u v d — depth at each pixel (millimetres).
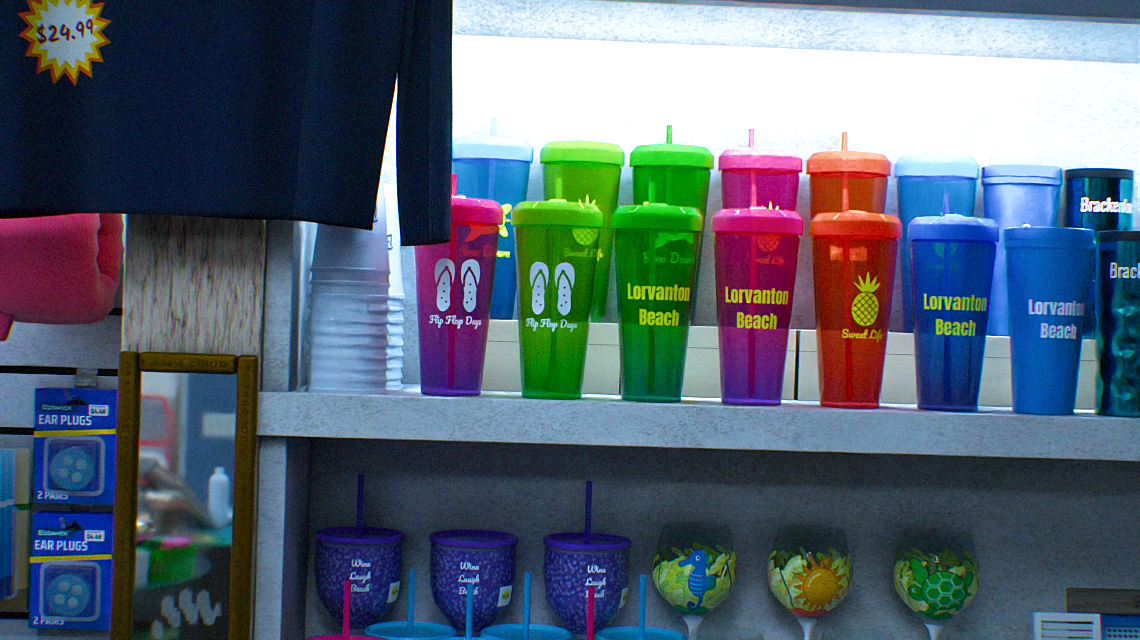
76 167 1756
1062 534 2183
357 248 1865
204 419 1836
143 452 1833
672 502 2156
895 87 2168
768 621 2164
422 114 1807
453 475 2141
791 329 2107
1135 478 2188
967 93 2173
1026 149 2177
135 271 1839
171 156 1742
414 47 1804
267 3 1753
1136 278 1914
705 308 2157
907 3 1856
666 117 2152
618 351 2039
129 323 1839
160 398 1834
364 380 1866
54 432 2068
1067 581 2184
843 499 2168
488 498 2143
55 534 2068
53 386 2112
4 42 1703
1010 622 2181
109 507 2117
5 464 2047
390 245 1983
